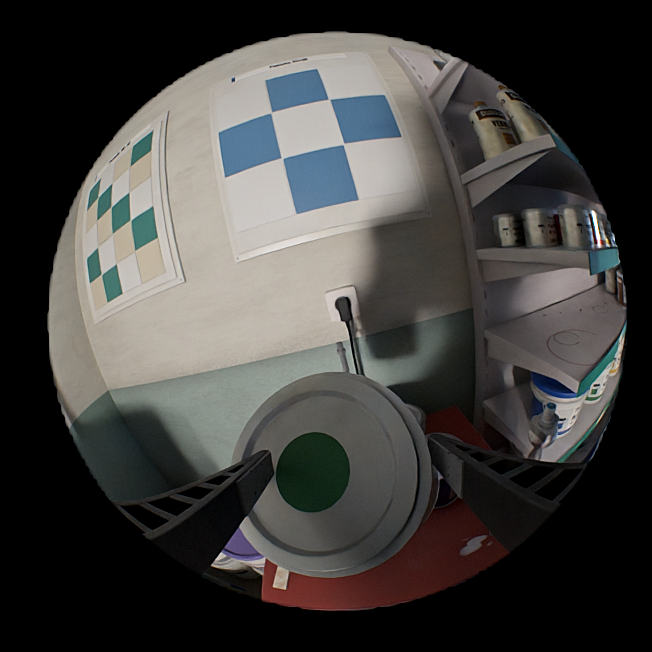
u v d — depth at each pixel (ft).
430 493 0.250
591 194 1.069
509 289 1.805
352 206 1.666
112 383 2.044
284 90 1.354
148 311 1.852
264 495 0.306
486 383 1.978
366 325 1.958
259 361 2.007
